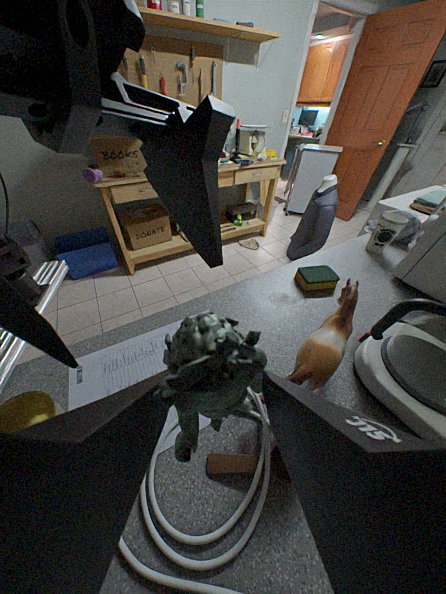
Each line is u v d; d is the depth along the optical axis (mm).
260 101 2052
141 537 219
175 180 116
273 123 2265
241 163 1724
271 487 250
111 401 54
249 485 251
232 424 300
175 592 194
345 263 608
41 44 54
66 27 52
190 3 1410
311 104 3907
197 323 57
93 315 1590
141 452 59
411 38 1832
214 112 91
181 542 217
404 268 517
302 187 2713
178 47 1507
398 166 2851
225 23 1392
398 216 606
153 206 2005
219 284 1881
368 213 3173
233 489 249
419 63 1846
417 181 3209
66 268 555
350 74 2291
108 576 200
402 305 276
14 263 363
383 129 2237
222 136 105
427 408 282
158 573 200
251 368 88
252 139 1974
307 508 52
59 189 1715
